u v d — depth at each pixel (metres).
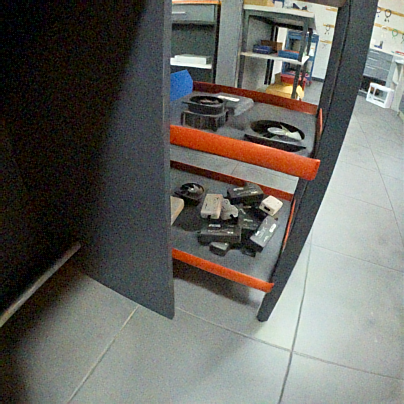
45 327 0.598
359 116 2.658
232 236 0.649
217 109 0.507
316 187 0.407
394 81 3.387
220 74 1.718
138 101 0.344
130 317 0.665
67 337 0.588
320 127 0.517
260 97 0.746
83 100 0.384
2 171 0.560
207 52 2.001
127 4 0.270
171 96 0.684
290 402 0.492
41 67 0.383
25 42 0.367
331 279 0.806
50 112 0.433
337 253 0.907
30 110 0.457
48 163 0.523
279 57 1.592
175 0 1.554
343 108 0.326
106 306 0.683
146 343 0.607
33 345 0.548
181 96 0.737
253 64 2.128
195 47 2.015
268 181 1.296
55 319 0.624
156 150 0.377
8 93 0.462
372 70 3.578
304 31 1.391
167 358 0.579
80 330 0.611
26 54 0.381
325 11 3.739
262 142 0.462
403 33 3.278
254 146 0.410
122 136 0.390
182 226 0.756
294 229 0.469
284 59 1.541
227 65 1.663
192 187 0.915
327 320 0.679
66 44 0.337
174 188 0.913
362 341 0.614
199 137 0.443
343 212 1.121
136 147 0.390
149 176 0.411
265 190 0.913
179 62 1.880
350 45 0.277
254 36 1.910
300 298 0.745
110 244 0.582
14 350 0.523
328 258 0.885
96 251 0.635
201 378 0.543
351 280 0.801
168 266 0.528
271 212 0.761
